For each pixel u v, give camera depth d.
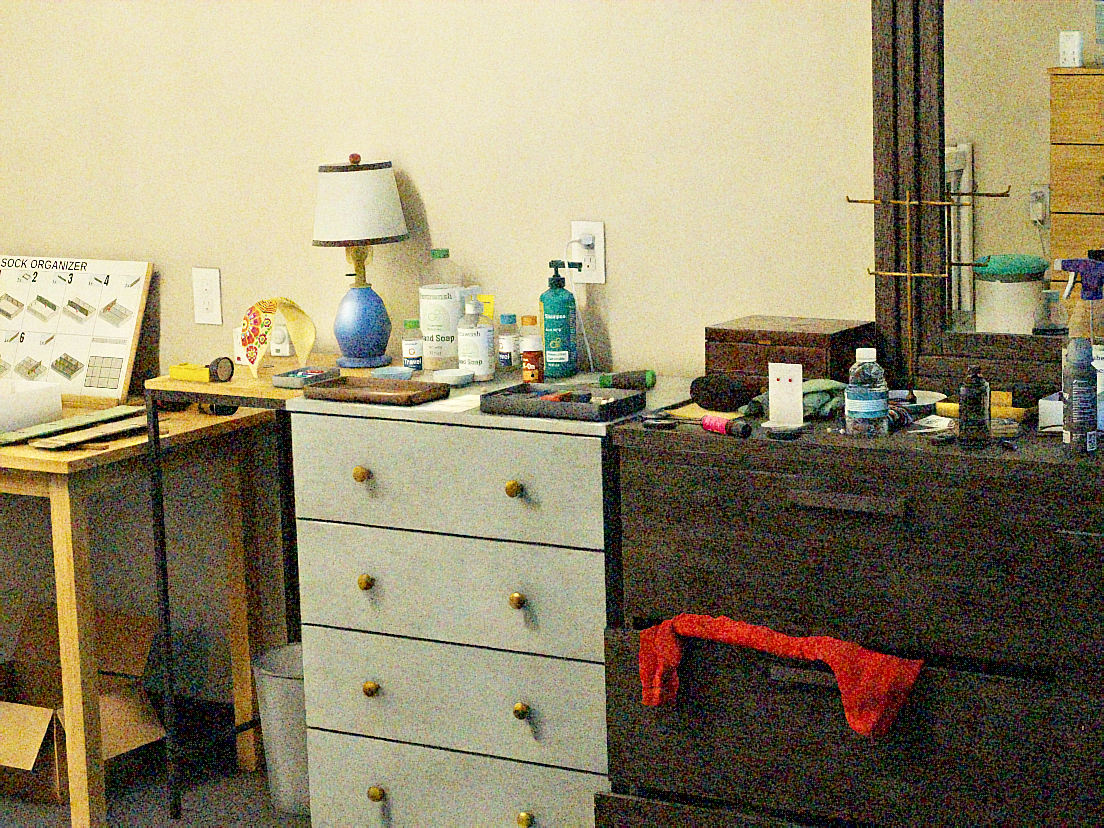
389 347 5.284
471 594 4.661
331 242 5.078
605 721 4.552
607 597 4.515
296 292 5.387
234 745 5.669
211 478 5.588
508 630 4.631
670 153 4.871
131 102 5.541
